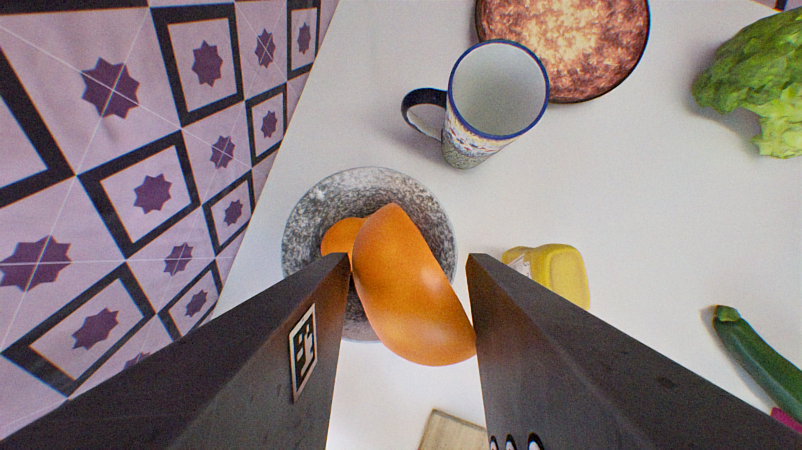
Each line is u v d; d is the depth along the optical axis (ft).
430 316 0.303
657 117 1.390
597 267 1.357
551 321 0.179
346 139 1.358
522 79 0.949
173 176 0.847
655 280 1.359
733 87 1.175
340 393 1.312
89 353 0.794
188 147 0.861
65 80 0.541
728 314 1.269
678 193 1.378
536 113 0.888
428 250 0.309
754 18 1.419
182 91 0.777
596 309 1.349
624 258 1.361
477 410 1.321
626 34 1.342
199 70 0.803
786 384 1.215
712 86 1.254
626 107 1.390
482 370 0.296
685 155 1.386
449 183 1.359
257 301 0.209
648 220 1.370
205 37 0.784
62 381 0.749
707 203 1.378
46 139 0.546
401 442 1.309
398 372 1.321
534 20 1.363
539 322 0.178
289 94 1.271
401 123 1.366
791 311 1.365
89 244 0.690
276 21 1.026
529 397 0.183
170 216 0.890
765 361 1.228
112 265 0.765
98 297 0.760
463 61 0.880
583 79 1.353
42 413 0.729
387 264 0.315
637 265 1.360
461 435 1.270
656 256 1.364
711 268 1.366
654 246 1.365
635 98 1.392
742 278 1.367
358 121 1.363
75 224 0.645
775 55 1.050
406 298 0.305
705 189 1.381
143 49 0.649
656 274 1.360
